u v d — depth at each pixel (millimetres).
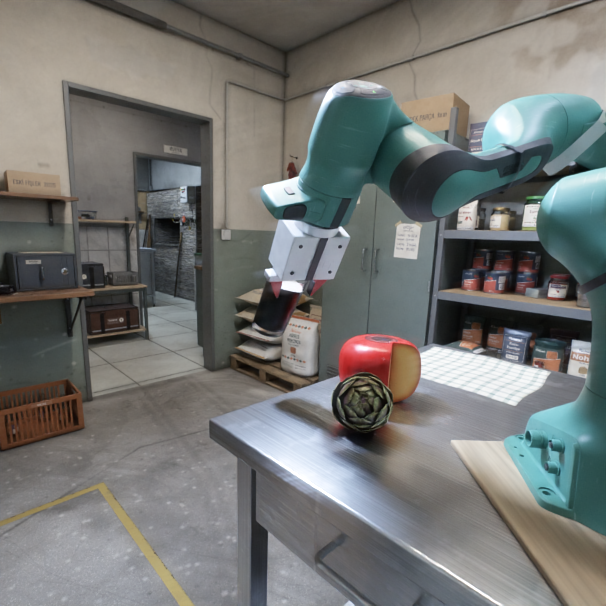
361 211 2413
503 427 635
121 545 1450
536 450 507
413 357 703
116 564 1366
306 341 2876
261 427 613
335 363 2721
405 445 572
